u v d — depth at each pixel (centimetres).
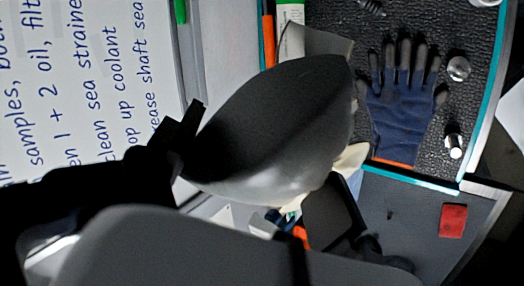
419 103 34.1
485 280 119.0
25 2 14.9
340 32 39.8
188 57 32.0
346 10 37.5
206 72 40.0
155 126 32.9
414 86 33.8
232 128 9.0
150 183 5.3
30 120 18.2
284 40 40.8
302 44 10.7
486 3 20.5
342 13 38.1
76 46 20.9
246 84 9.9
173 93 34.4
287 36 40.3
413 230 53.0
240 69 47.2
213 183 8.3
